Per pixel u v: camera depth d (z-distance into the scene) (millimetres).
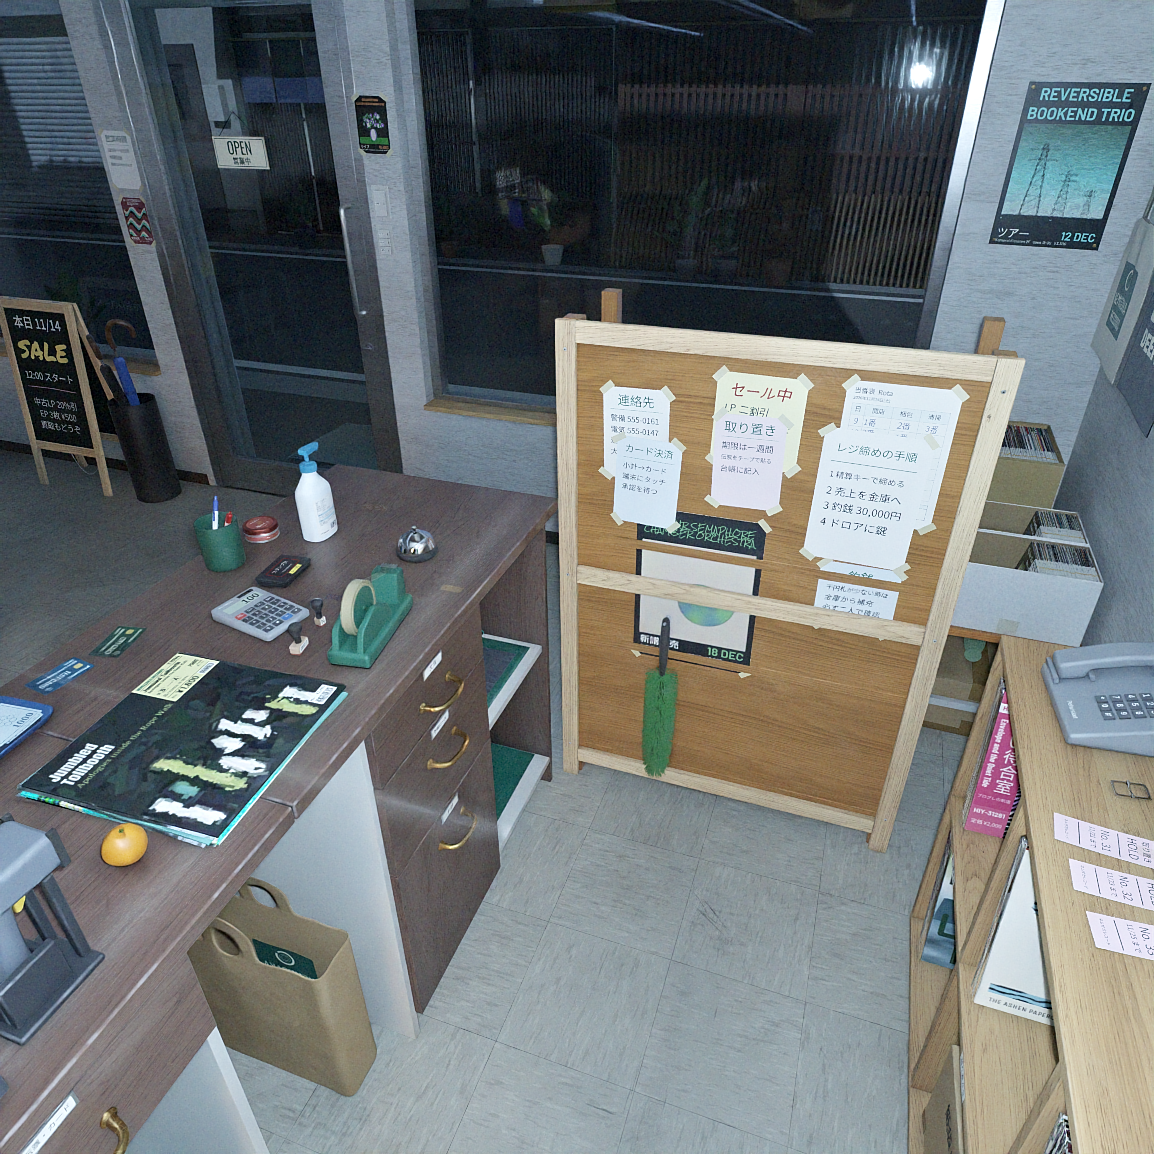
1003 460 2391
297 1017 1513
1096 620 2145
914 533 1699
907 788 2329
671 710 2094
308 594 1539
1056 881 1029
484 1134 1567
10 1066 803
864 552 1752
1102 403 2440
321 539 1709
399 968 1595
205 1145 1273
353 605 1316
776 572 1851
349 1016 1543
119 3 3009
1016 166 2355
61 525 3714
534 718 2243
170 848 1031
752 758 2148
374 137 2935
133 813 1062
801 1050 1702
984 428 1533
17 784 1125
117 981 879
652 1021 1754
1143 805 1137
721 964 1867
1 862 789
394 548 1690
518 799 2166
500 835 2063
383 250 3127
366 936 1576
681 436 1764
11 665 2825
